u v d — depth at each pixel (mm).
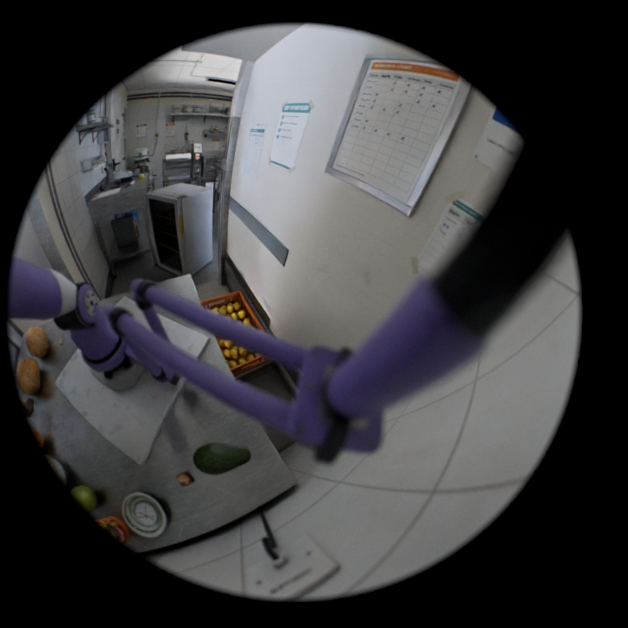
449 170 257
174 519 178
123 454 223
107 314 133
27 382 142
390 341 55
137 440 246
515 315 201
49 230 416
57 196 428
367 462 250
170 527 163
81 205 764
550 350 79
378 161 377
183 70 982
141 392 312
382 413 101
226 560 107
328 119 422
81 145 520
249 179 922
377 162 380
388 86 233
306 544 105
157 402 313
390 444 256
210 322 140
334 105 379
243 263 1322
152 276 1672
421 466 143
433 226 343
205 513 209
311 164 559
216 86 1827
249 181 929
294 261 827
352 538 96
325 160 508
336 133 430
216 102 2302
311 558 81
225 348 1241
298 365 126
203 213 1515
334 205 556
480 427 116
